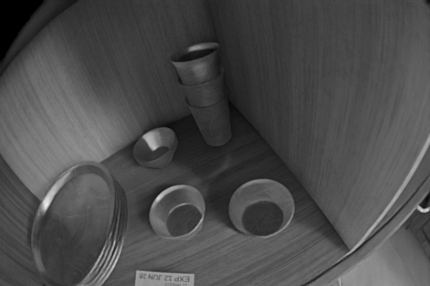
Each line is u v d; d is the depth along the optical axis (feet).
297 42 0.580
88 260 0.868
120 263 0.972
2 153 0.814
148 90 1.273
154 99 1.340
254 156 1.237
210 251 0.963
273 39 0.685
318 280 0.840
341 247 0.872
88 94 1.064
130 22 0.879
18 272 0.677
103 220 0.995
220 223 1.037
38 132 0.984
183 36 1.106
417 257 2.782
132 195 1.211
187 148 1.353
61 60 0.789
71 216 1.044
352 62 0.429
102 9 0.714
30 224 1.058
